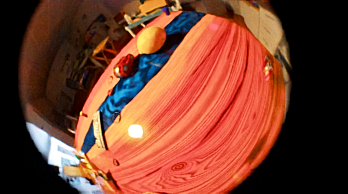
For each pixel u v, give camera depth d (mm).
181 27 286
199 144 105
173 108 170
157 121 171
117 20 2514
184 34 259
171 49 253
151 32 224
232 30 165
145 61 283
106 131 220
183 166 85
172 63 226
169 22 345
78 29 2693
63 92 2936
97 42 2965
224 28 187
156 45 240
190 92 168
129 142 169
